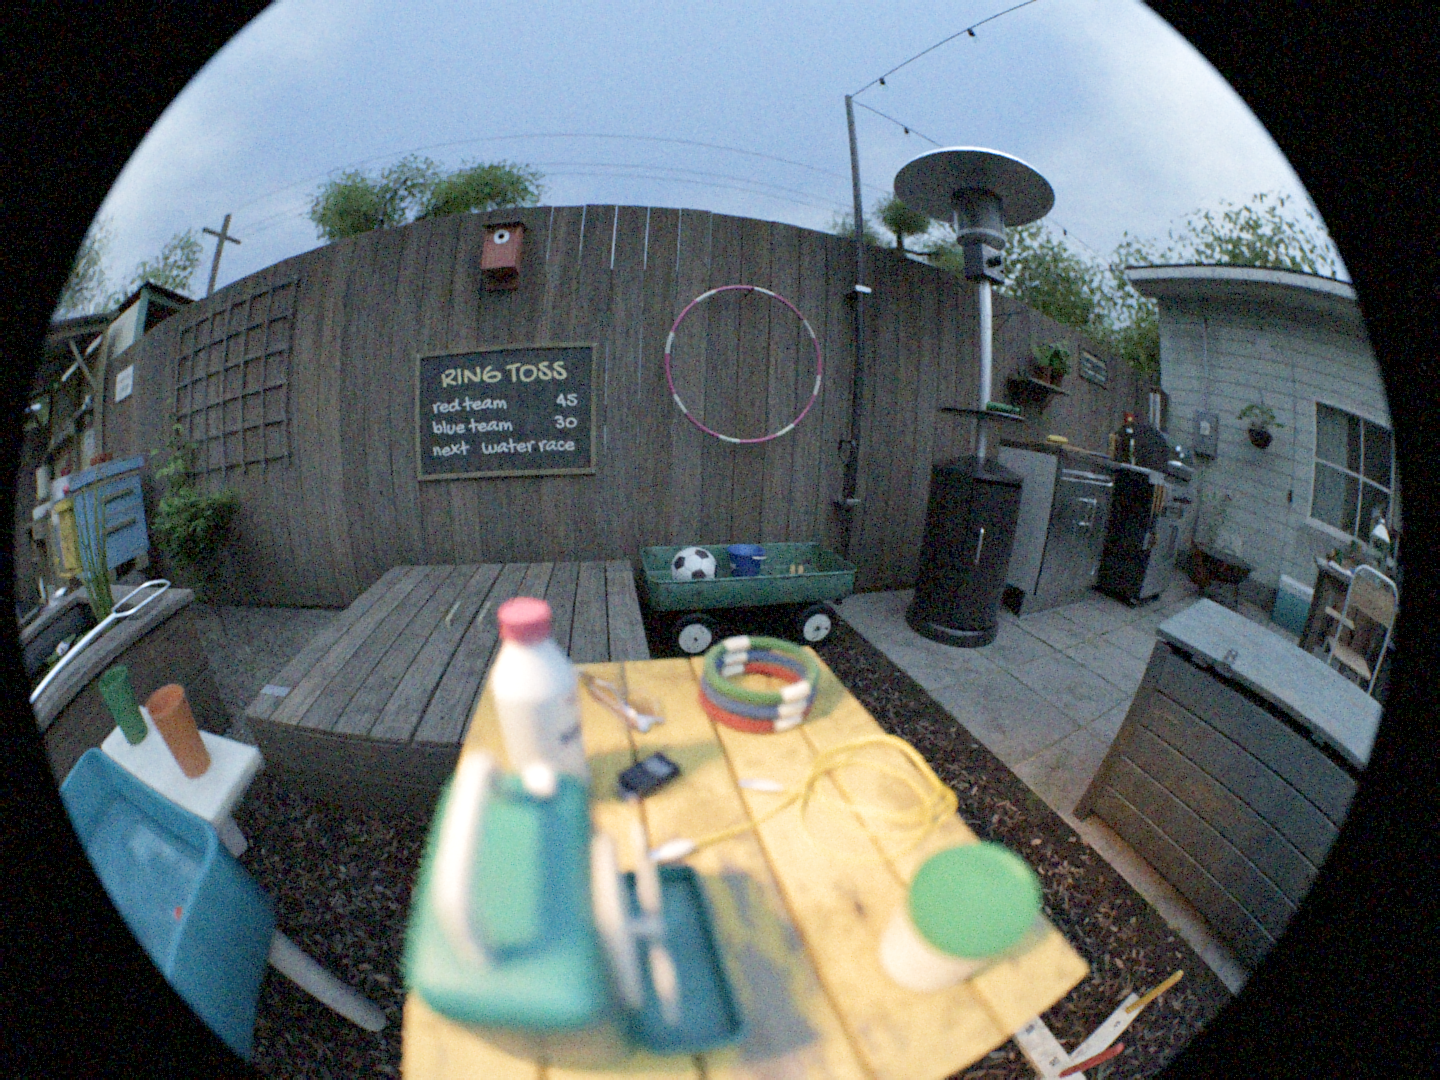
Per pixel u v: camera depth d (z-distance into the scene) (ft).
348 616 3.827
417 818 2.520
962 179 4.424
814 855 1.019
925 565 5.992
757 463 6.530
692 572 5.248
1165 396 8.933
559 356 5.472
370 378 4.874
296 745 2.137
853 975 0.635
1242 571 5.167
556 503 6.044
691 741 1.518
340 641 3.319
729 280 5.680
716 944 0.676
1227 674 1.306
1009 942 0.449
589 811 0.670
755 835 1.103
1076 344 7.381
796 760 1.422
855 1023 0.504
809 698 1.625
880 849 1.026
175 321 2.991
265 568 5.032
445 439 5.399
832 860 0.996
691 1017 0.545
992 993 0.476
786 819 1.160
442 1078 0.251
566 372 5.556
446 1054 0.321
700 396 6.079
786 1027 0.519
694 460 6.315
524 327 5.268
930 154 3.871
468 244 4.690
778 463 6.601
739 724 1.563
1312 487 3.241
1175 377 8.473
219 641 3.860
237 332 3.757
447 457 5.473
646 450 6.127
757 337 6.005
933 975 0.515
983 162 3.727
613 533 6.344
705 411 6.154
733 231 5.464
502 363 5.313
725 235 5.462
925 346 6.592
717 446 6.331
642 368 5.797
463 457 5.531
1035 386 6.996
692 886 0.903
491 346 5.183
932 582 5.828
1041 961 0.505
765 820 1.159
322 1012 0.646
